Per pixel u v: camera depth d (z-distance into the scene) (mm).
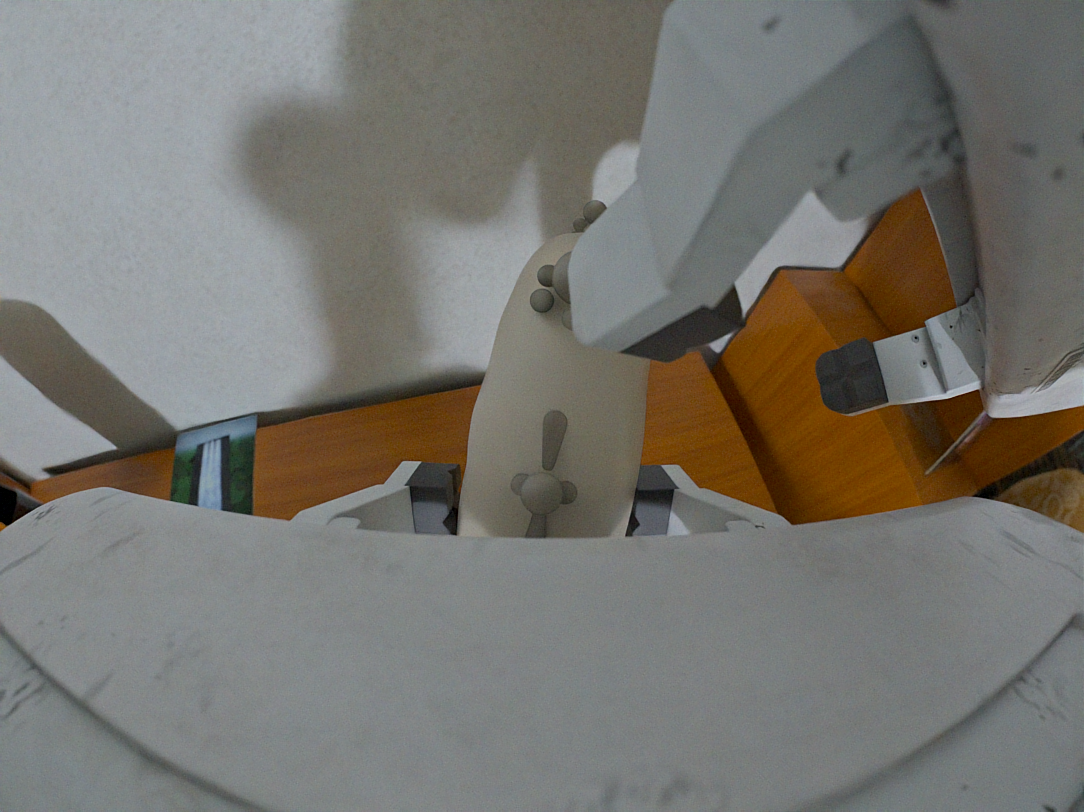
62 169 124
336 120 223
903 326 445
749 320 598
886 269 450
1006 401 53
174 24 102
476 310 459
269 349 403
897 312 450
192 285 288
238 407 470
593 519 75
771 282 547
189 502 408
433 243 358
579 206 363
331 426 493
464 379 577
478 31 195
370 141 249
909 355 80
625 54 229
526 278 94
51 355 243
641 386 83
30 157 93
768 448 607
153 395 381
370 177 277
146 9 79
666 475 89
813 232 458
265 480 443
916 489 336
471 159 291
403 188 296
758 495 499
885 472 381
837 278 521
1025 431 264
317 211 285
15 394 238
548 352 78
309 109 207
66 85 78
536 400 76
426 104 237
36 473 373
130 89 119
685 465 513
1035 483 615
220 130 187
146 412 400
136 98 127
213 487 424
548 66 231
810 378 492
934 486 341
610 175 336
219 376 406
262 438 471
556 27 203
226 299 321
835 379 92
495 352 85
